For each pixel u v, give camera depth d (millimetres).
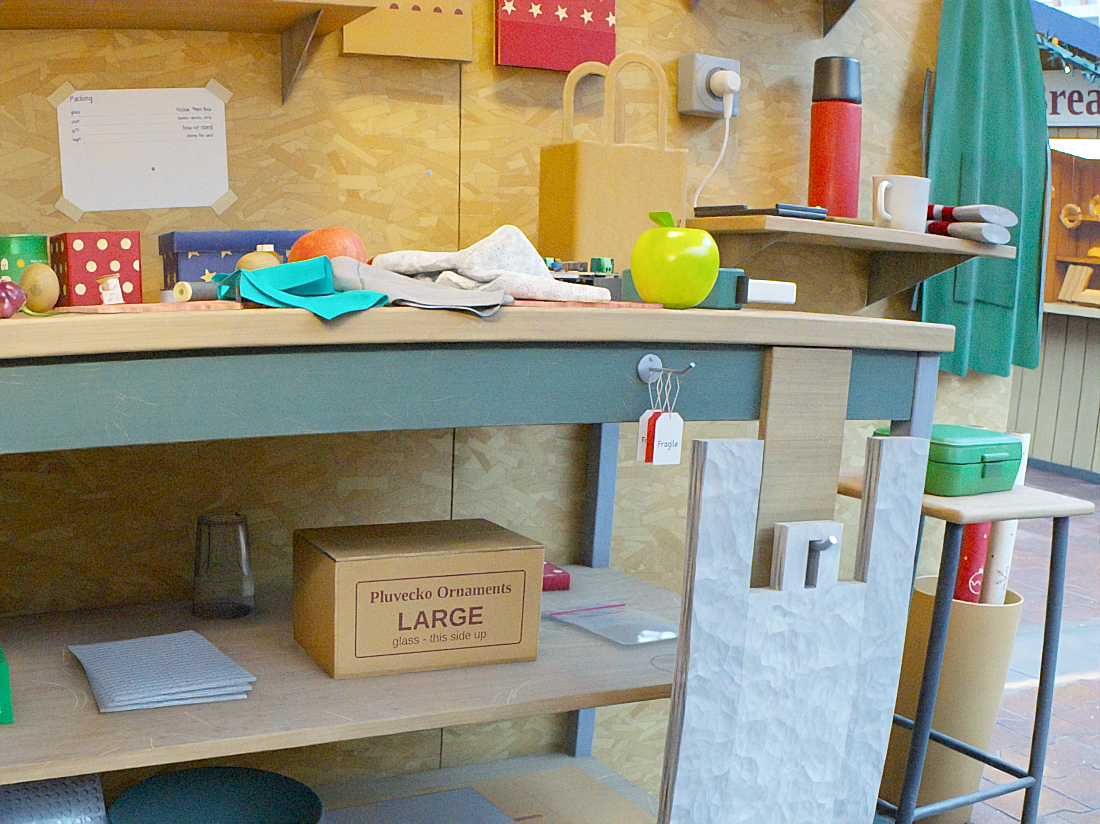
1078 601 3340
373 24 1331
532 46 1390
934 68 1584
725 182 1567
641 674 1228
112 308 869
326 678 1237
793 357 991
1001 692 1822
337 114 1395
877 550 1059
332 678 1237
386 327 878
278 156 1396
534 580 1241
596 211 1340
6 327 803
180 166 1369
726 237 1490
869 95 1574
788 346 999
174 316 833
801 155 1582
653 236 962
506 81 1433
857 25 1525
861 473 1491
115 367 850
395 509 1616
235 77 1346
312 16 1233
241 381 880
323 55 1362
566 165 1337
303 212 1431
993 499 1326
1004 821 1919
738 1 1467
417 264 1033
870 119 1589
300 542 1300
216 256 1270
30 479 1464
